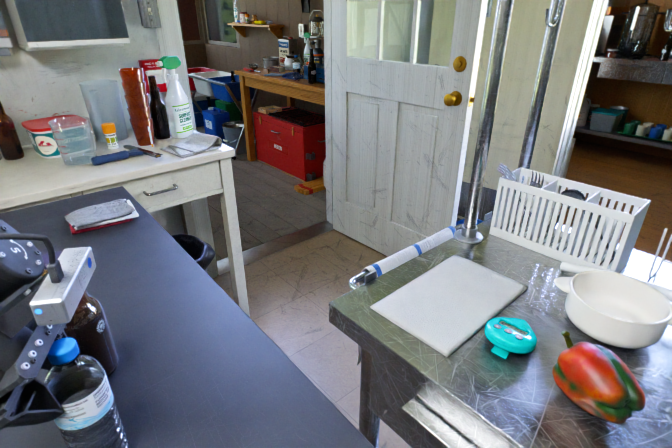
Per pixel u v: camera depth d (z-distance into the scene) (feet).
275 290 7.274
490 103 2.521
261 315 6.688
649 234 9.015
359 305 2.301
